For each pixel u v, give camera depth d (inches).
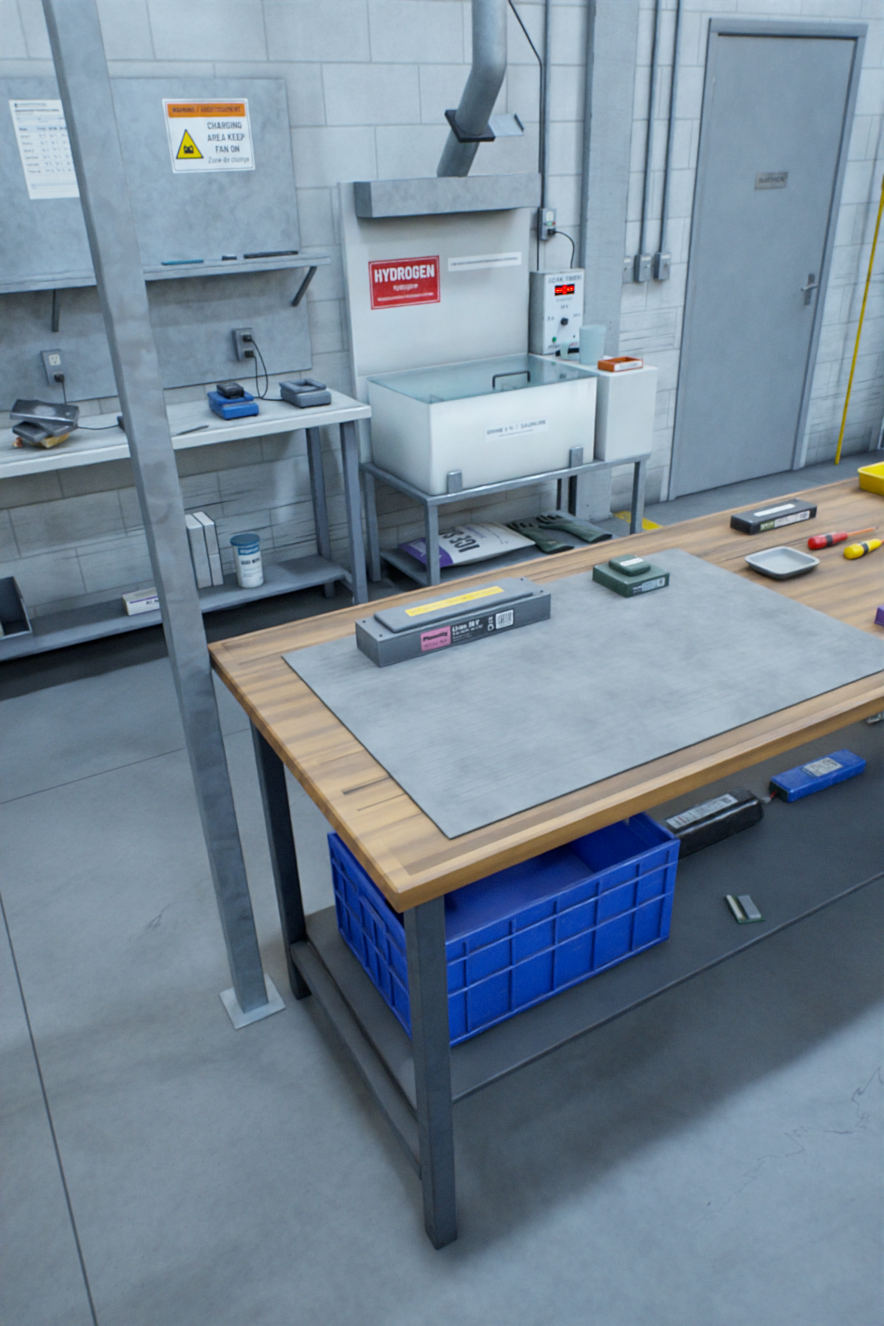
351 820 50.93
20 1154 72.82
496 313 158.97
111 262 54.24
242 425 127.52
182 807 111.33
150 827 108.17
